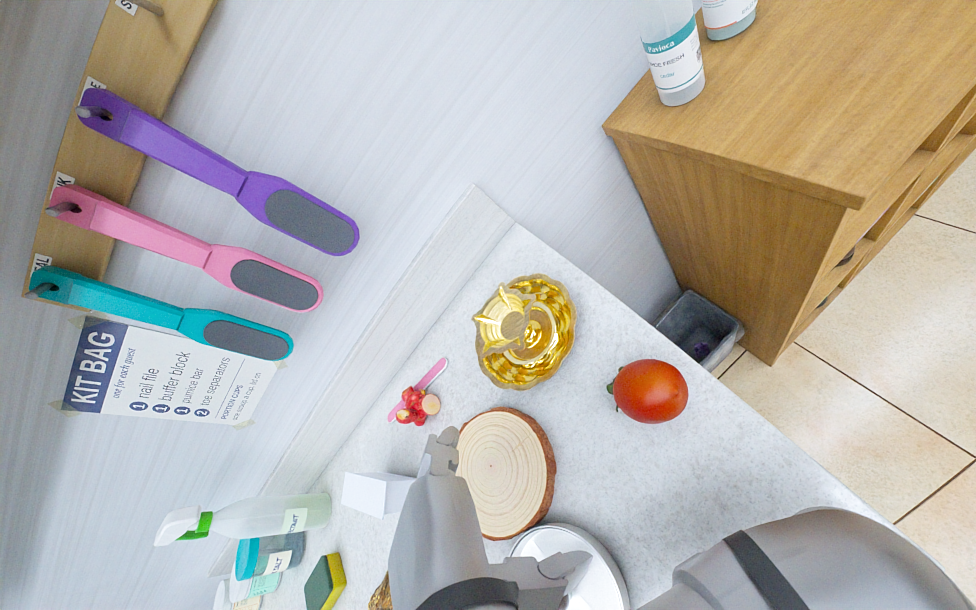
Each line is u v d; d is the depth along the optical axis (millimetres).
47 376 291
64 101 198
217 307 350
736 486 212
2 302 240
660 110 383
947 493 563
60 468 353
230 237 316
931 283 683
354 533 486
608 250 673
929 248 703
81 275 243
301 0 234
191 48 213
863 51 246
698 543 214
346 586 454
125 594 568
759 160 282
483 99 364
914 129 207
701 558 130
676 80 335
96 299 250
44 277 224
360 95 301
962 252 659
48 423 316
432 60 312
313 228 315
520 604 150
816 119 257
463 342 469
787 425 795
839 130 242
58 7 172
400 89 315
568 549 268
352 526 496
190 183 270
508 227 486
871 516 162
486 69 344
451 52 316
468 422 389
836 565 106
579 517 278
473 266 499
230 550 633
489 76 350
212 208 292
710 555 128
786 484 194
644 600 221
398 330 501
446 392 456
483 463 353
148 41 197
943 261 678
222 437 464
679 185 444
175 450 432
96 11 182
